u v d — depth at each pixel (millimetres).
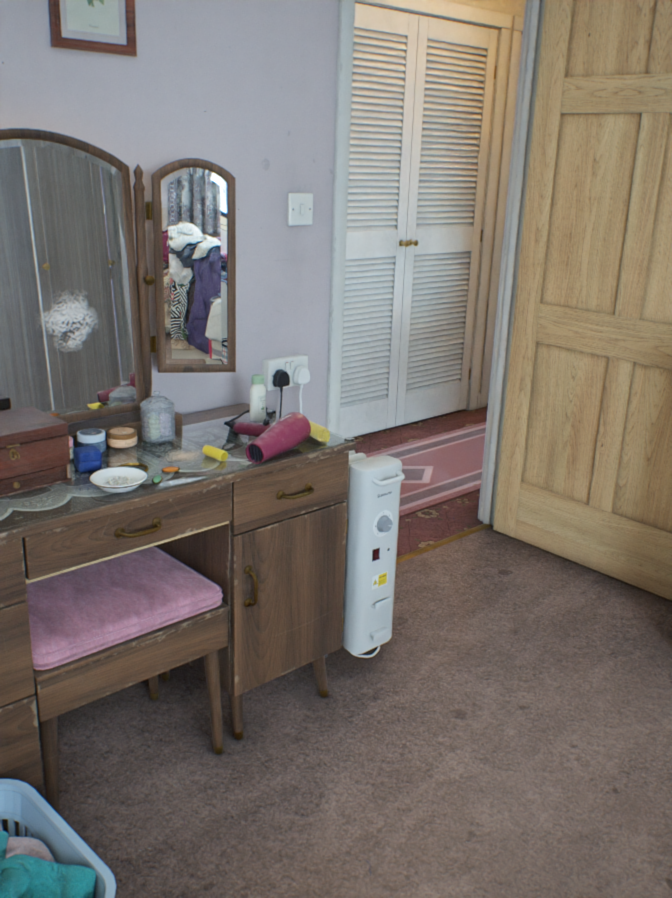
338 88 2420
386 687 2457
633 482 3028
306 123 2388
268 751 2178
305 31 2310
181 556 2169
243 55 2204
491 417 3467
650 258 2829
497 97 4645
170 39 2062
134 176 1998
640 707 2410
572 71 2904
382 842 1904
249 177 2308
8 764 1733
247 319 2423
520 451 3339
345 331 4366
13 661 1681
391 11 4036
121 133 2039
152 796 2014
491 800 2040
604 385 3038
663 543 2973
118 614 1884
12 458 1720
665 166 2736
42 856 1576
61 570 1701
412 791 2059
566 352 3124
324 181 2482
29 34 1848
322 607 2245
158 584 2009
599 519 3140
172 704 2348
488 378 5226
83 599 1934
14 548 1622
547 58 2945
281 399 2518
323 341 2636
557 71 2928
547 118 2988
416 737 2251
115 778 2067
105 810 1966
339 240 2557
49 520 1646
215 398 2418
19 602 1666
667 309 2820
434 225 4617
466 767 2147
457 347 4990
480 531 3510
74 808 1969
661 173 2743
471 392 5149
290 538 2103
